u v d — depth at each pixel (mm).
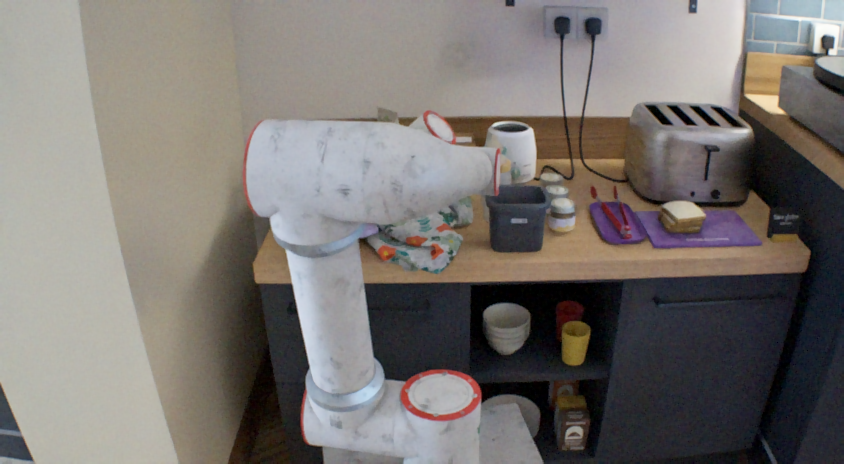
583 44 1779
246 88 1852
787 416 1523
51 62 979
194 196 1507
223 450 1641
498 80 1829
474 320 1757
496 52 1797
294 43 1797
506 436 1208
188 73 1454
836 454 1459
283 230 808
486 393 1902
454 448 976
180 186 1418
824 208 1376
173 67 1362
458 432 965
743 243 1404
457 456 986
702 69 1792
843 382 1358
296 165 759
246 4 1751
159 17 1271
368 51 1804
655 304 1446
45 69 984
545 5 1737
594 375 1544
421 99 1858
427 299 1450
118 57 1097
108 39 1054
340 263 847
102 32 1030
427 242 1386
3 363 1244
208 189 1606
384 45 1796
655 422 1592
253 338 1987
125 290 1155
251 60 1818
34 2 937
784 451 1520
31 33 958
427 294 1445
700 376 1531
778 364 1594
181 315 1408
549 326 1720
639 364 1516
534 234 1396
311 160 756
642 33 1758
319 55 1810
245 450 1796
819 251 1401
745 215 1548
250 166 770
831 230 1346
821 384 1369
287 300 1460
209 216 1613
